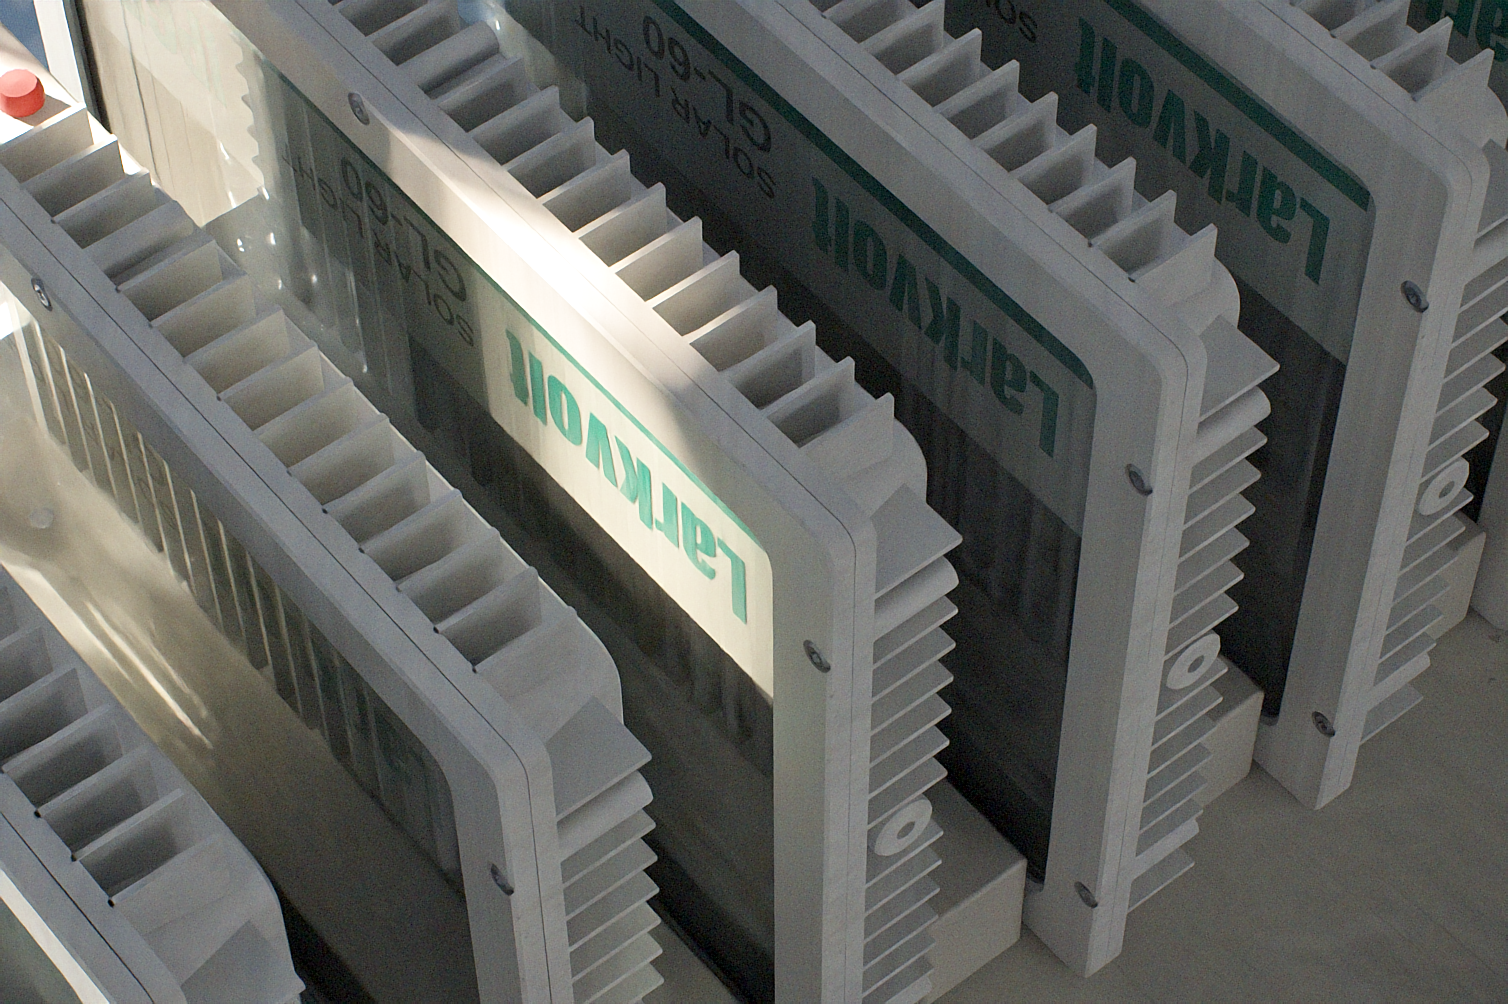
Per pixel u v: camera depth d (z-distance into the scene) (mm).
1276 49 884
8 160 867
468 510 822
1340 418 949
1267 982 1043
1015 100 889
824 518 795
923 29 895
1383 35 900
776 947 954
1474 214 872
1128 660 912
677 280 858
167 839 758
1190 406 839
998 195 853
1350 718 1041
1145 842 1005
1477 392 959
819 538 792
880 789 884
